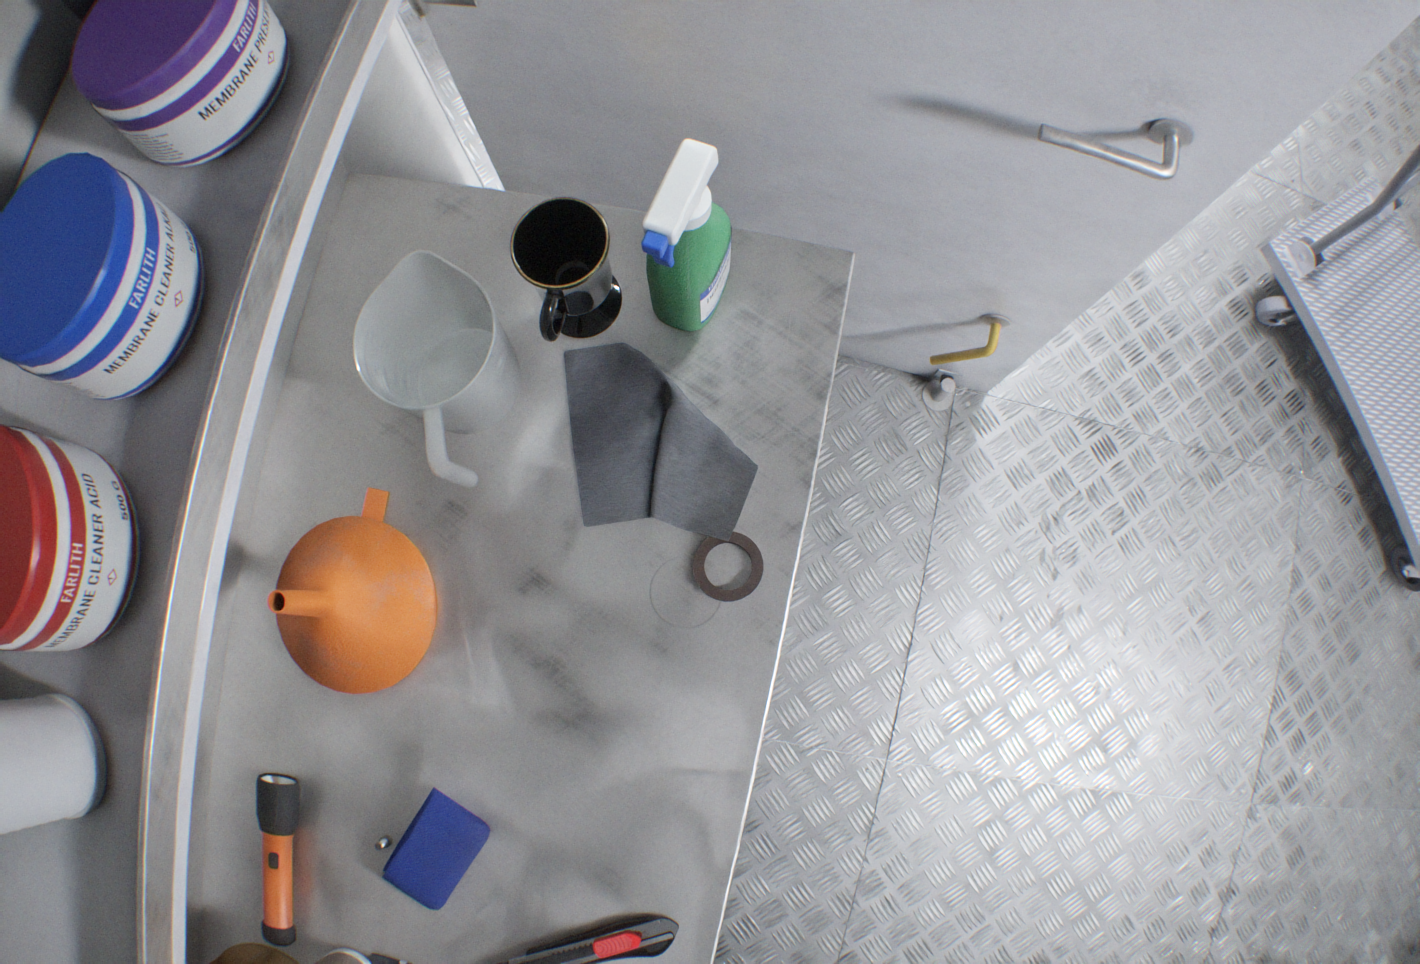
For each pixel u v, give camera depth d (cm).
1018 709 174.2
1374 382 163.7
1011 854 170.7
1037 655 175.4
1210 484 179.7
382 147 99.1
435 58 189.6
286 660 83.2
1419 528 160.1
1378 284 166.5
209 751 81.1
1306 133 190.9
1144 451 180.3
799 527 85.2
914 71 82.2
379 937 80.1
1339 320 165.2
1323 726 173.6
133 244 34.1
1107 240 104.3
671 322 85.3
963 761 172.9
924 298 140.5
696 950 80.5
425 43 190.1
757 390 86.6
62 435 40.1
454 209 88.6
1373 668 175.2
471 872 81.1
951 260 124.0
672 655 83.8
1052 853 170.7
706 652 83.8
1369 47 52.6
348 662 79.2
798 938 168.6
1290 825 171.0
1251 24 57.7
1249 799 171.8
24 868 37.2
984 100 83.6
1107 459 180.1
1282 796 171.8
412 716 82.8
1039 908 169.3
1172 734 173.6
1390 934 166.8
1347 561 178.0
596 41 89.2
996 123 87.1
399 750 82.4
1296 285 165.9
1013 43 73.0
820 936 168.6
